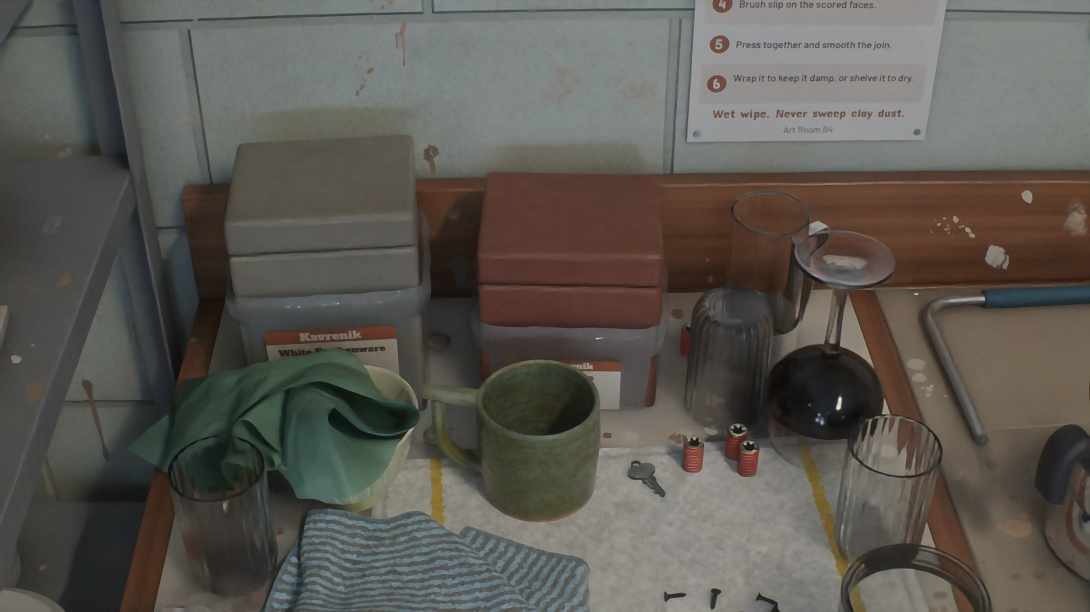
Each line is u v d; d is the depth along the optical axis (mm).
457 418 1117
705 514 1030
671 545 1004
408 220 1012
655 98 1171
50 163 1122
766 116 1184
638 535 1012
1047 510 1022
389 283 1043
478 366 1171
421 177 1204
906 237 1244
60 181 1099
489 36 1129
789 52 1148
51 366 910
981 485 1060
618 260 1043
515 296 1064
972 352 1194
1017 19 1143
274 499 1039
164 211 1209
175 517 1021
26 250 1020
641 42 1140
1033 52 1162
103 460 1378
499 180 1124
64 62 1117
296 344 1061
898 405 1138
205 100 1147
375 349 1072
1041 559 996
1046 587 974
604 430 1108
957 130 1205
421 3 1108
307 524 1001
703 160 1210
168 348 1218
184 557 988
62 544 1317
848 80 1167
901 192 1215
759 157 1211
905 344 1202
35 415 869
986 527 1023
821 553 998
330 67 1137
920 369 1174
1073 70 1175
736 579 978
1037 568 989
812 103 1178
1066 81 1181
